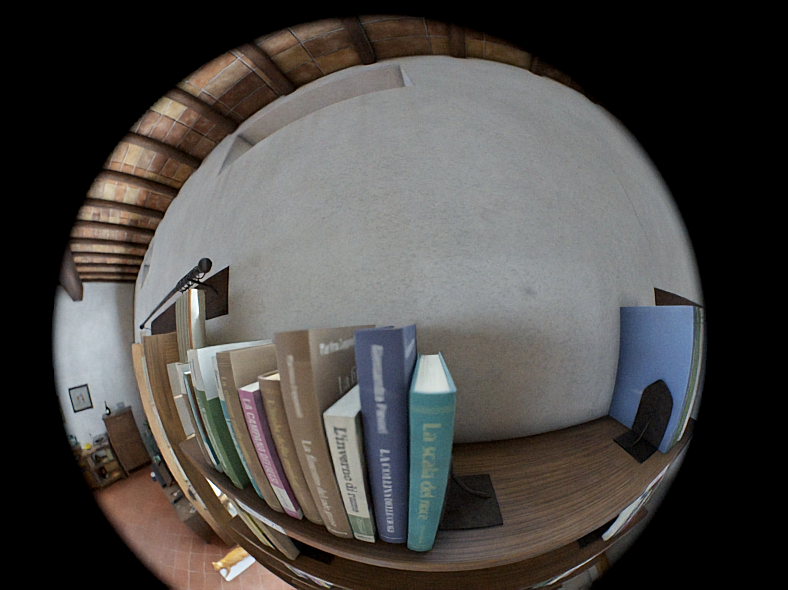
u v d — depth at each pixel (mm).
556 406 263
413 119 262
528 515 117
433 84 208
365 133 299
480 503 164
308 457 128
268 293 404
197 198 533
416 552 114
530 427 281
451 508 169
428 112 247
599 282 208
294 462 146
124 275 1088
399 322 332
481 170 253
